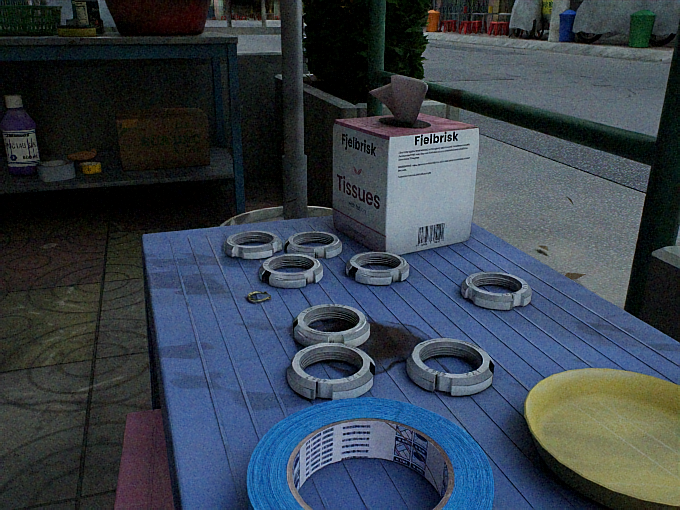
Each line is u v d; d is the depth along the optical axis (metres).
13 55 1.746
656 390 0.387
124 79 2.327
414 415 0.346
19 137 1.965
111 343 1.313
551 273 0.599
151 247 0.660
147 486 0.554
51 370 1.213
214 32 2.241
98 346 1.301
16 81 2.226
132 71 2.326
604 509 0.315
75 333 1.352
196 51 1.883
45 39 1.748
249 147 2.555
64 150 2.353
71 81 2.277
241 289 0.562
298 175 1.165
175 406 0.395
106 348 1.293
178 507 0.340
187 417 0.385
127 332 1.358
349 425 0.341
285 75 1.106
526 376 0.430
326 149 1.845
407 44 1.753
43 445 1.005
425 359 0.450
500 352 0.460
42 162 1.987
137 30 1.925
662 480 0.329
